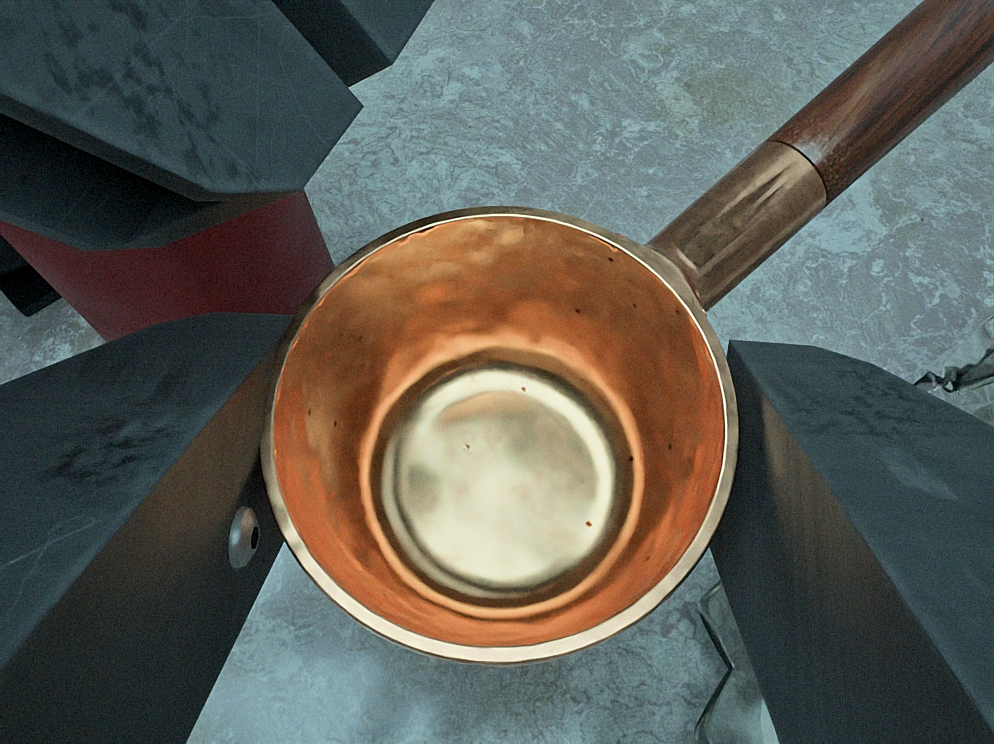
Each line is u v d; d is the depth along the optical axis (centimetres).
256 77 5.8
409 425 11.6
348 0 6.5
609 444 11.4
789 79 33.7
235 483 7.7
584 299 10.5
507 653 7.5
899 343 27.8
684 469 9.8
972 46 9.8
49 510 5.6
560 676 23.4
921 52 9.7
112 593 5.4
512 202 31.4
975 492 6.4
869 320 28.3
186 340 8.7
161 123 5.3
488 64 35.0
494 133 33.1
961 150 31.5
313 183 32.4
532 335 11.5
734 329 28.4
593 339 11.1
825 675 6.2
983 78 33.2
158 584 6.1
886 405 7.9
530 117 33.4
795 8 35.6
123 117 5.1
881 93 9.6
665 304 9.3
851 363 9.0
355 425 11.0
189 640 6.8
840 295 28.8
